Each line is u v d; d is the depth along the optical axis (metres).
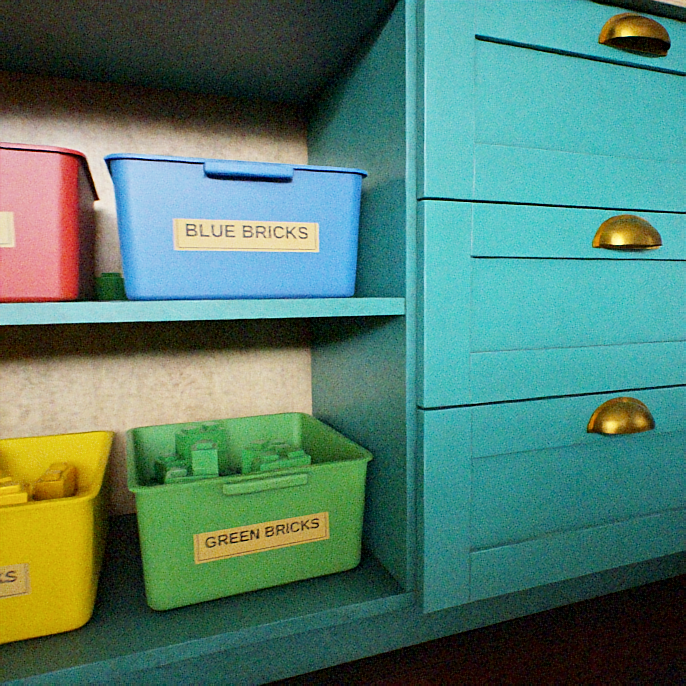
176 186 0.536
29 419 0.771
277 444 0.799
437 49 0.538
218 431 0.776
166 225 0.538
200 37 0.639
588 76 0.614
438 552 0.587
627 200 0.639
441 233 0.557
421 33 0.539
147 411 0.826
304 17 0.596
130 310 0.480
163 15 0.588
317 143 0.827
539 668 0.619
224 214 0.554
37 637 0.529
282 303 0.527
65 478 0.676
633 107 0.640
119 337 0.804
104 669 0.495
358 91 0.669
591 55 0.605
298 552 0.617
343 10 0.582
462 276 0.569
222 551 0.579
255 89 0.803
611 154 0.635
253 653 0.591
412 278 0.572
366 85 0.645
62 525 0.518
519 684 0.594
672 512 0.709
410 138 0.558
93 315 0.470
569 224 0.612
